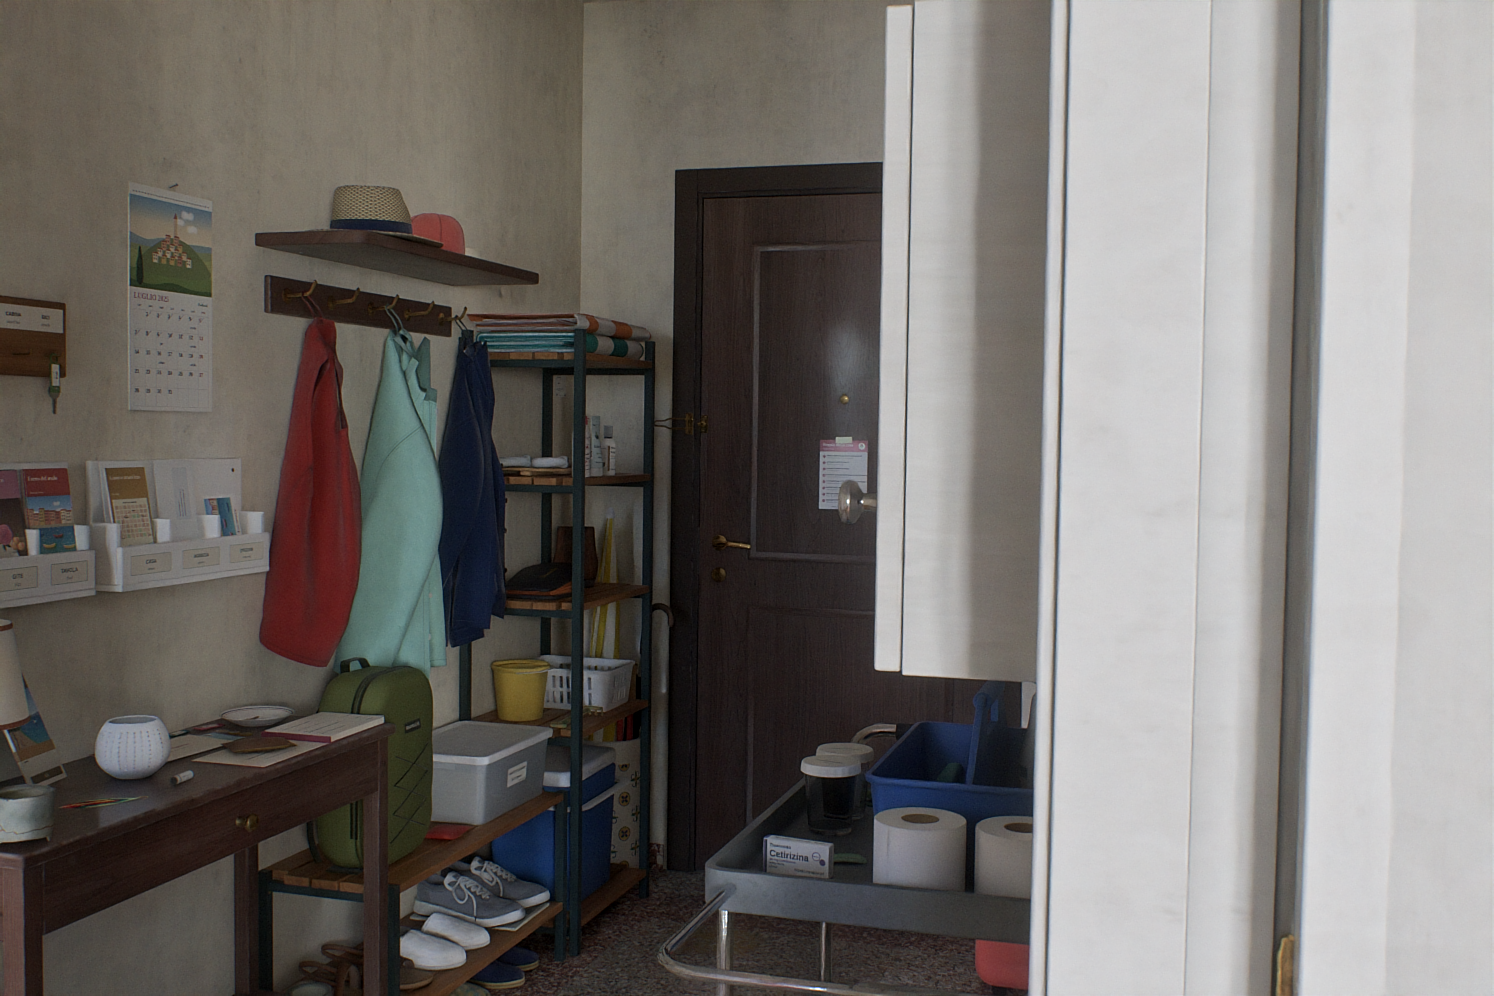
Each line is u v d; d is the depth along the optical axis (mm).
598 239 4684
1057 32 808
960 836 1694
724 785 4632
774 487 4550
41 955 2069
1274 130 784
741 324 4560
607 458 4118
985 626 955
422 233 3450
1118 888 809
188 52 2851
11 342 2422
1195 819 809
